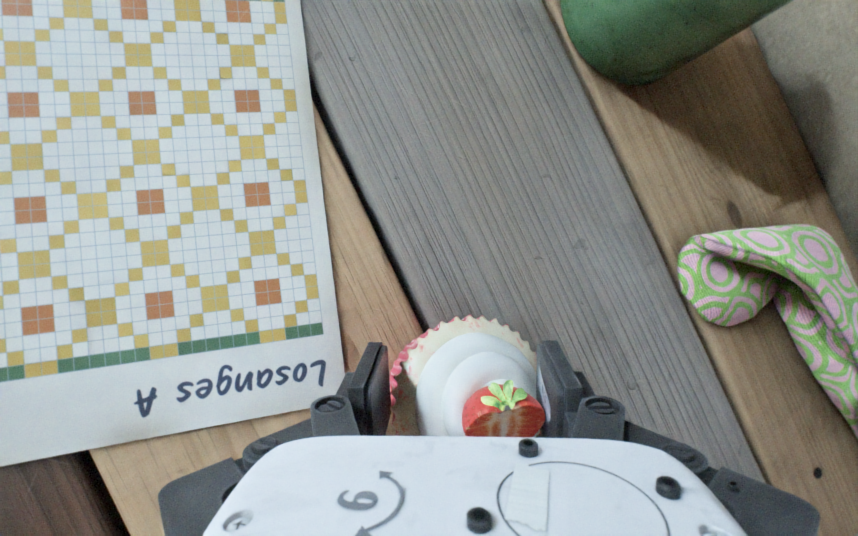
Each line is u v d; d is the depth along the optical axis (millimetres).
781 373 287
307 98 224
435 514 81
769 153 306
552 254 252
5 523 175
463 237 239
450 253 236
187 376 196
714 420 269
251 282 208
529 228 250
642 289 266
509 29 262
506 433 159
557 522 78
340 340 215
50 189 191
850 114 302
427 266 232
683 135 288
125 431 188
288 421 206
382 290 225
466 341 183
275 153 217
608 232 264
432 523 78
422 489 88
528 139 257
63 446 182
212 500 112
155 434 191
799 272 246
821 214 313
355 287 221
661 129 283
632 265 266
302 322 212
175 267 200
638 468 93
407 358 191
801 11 302
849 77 295
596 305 256
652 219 276
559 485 88
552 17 276
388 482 91
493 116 252
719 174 292
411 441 108
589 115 270
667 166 281
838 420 295
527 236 249
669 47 237
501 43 259
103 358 189
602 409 130
